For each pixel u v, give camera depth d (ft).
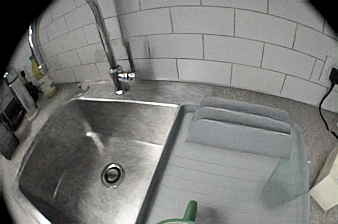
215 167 0.970
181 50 1.316
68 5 1.008
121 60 1.541
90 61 1.623
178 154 1.046
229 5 0.884
